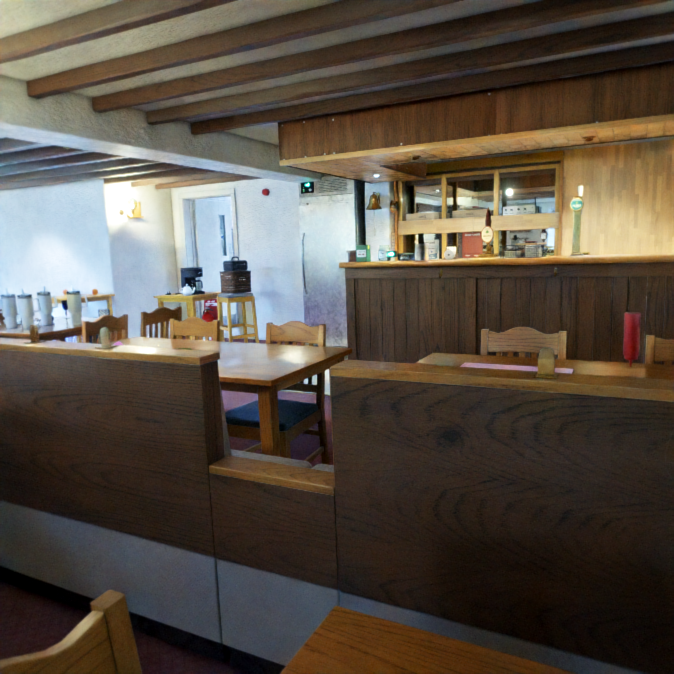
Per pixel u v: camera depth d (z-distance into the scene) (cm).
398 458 133.7
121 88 339.4
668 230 502.7
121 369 170.8
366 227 616.8
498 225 568.2
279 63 294.5
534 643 126.0
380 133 407.8
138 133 391.4
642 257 362.6
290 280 761.2
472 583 130.3
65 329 398.1
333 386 138.6
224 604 167.0
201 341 320.0
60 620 197.4
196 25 249.4
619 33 262.9
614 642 117.9
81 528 191.6
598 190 522.4
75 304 418.6
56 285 793.3
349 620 76.5
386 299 456.6
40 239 793.0
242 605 163.8
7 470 205.5
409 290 446.7
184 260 835.1
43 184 707.6
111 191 735.3
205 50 261.7
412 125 396.6
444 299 435.2
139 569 181.5
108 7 225.4
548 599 122.8
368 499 139.2
